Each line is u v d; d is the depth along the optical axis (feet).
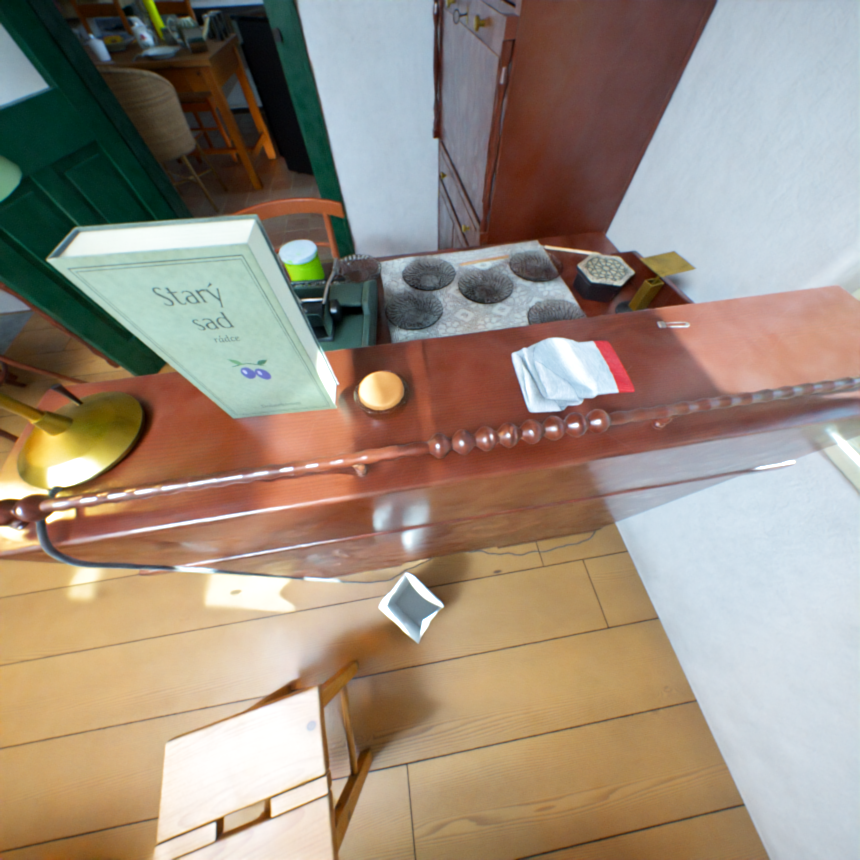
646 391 1.165
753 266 2.075
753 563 2.368
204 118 12.200
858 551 1.777
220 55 7.172
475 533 2.378
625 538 3.862
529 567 3.764
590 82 2.279
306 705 2.033
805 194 1.771
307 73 4.192
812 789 2.200
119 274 0.631
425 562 3.817
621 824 2.709
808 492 1.965
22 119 3.480
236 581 3.754
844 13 1.533
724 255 2.243
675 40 2.160
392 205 5.847
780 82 1.804
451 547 2.954
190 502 0.983
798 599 2.109
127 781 2.906
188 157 10.300
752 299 1.414
